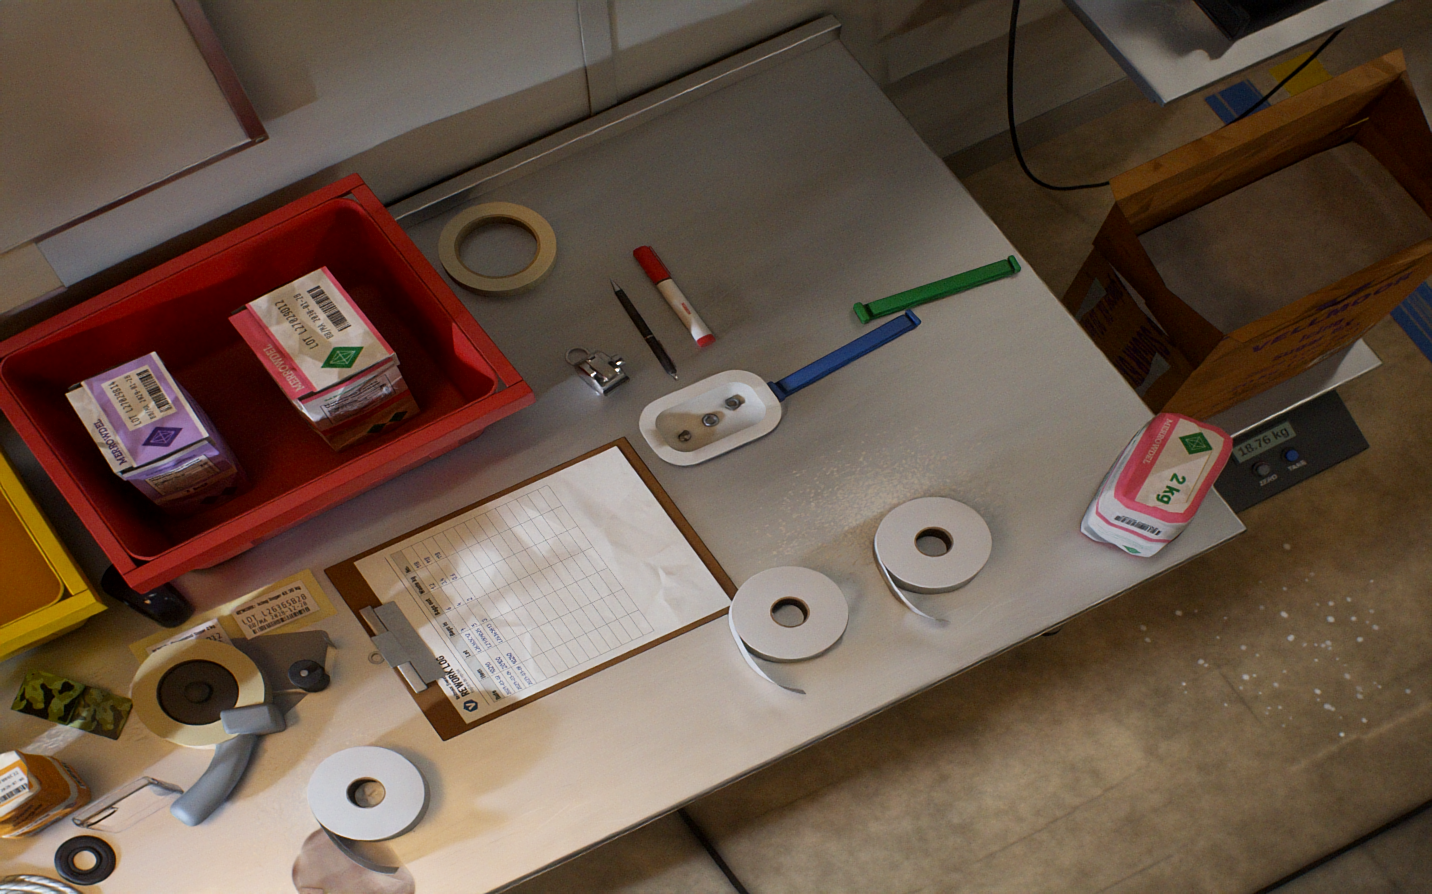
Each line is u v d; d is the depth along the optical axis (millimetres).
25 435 2178
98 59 1790
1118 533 2295
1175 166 2601
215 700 2285
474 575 2362
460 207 2475
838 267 2459
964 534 2333
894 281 2455
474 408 2188
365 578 2361
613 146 2495
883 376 2427
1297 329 2774
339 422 2280
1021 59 3009
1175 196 2724
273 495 2385
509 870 2287
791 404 2418
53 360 2255
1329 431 3300
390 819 2252
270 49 1960
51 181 1960
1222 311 2810
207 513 2379
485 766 2315
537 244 2438
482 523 2377
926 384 2425
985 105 3136
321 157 2240
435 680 2334
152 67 1849
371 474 2186
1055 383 2426
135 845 2290
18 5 1649
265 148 2156
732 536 2380
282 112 2097
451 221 2444
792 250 2464
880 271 2458
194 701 2270
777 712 2332
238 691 2288
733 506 2389
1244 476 3283
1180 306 2635
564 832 2298
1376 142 2834
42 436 2180
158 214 2183
